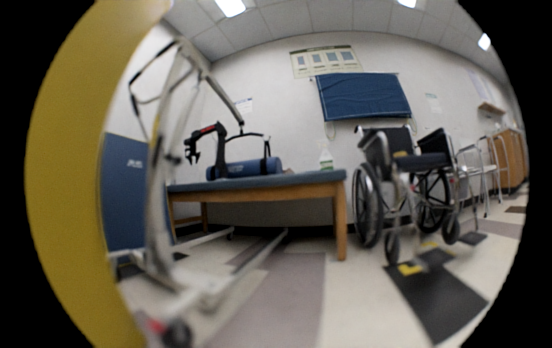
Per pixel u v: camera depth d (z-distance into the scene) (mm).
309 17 1328
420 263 329
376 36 1347
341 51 1492
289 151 1568
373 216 721
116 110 775
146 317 238
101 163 545
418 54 1134
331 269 710
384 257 688
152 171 402
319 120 1509
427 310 180
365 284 494
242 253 1059
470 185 344
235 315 387
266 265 847
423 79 1138
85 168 146
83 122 122
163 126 535
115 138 661
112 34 91
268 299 500
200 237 1026
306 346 233
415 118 1192
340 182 830
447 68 944
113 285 149
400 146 962
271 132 1644
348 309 367
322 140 1139
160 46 1063
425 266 296
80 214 117
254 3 1084
